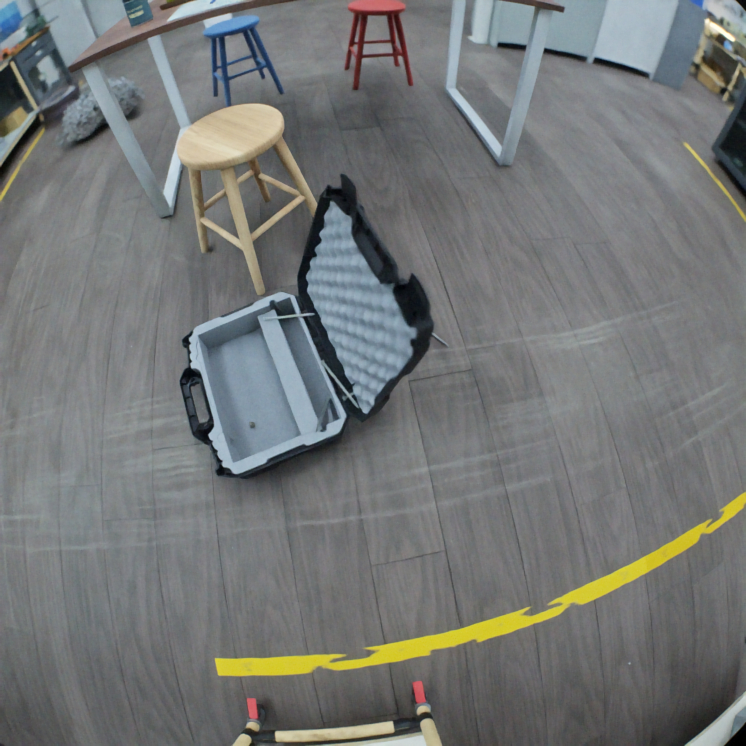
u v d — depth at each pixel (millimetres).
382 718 662
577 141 1485
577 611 735
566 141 1480
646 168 1423
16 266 1335
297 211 1297
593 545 802
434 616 769
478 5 1802
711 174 1467
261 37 2229
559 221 1245
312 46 2035
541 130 1513
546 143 1464
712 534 752
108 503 902
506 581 790
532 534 832
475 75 1772
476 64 1852
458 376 1014
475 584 794
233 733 641
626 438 910
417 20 2289
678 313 1068
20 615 735
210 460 949
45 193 1563
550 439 928
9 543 835
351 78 1757
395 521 870
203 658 733
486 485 892
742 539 719
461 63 1852
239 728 649
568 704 622
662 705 544
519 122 1171
